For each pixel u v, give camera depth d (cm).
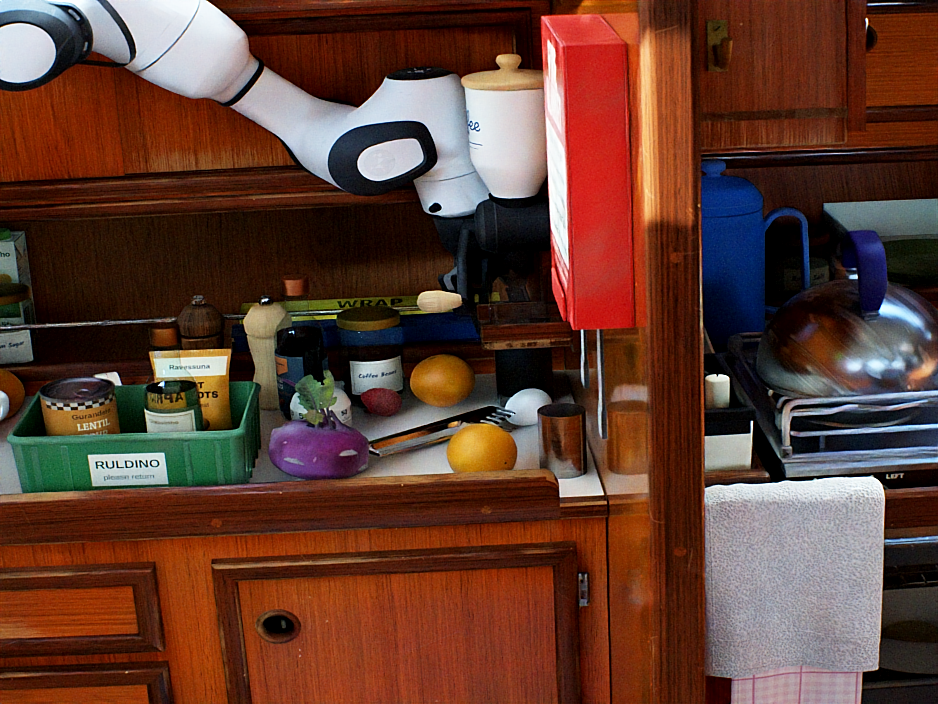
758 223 242.1
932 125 250.1
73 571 198.9
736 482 194.4
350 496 197.2
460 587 202.2
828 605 190.1
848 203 278.4
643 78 141.7
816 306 207.5
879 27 243.9
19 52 188.6
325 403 203.3
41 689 204.1
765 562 189.7
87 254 262.6
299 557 200.5
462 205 216.8
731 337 224.8
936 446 200.5
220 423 214.1
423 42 228.4
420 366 227.4
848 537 188.3
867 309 203.6
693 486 152.8
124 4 195.3
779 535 188.8
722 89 156.9
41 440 200.5
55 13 190.3
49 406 205.4
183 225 261.8
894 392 203.9
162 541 200.1
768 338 210.9
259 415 215.2
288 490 196.7
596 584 204.3
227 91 211.7
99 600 200.7
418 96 211.3
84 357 249.6
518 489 197.8
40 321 265.6
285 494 196.7
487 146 204.0
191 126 230.5
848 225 279.5
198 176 229.1
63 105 227.7
